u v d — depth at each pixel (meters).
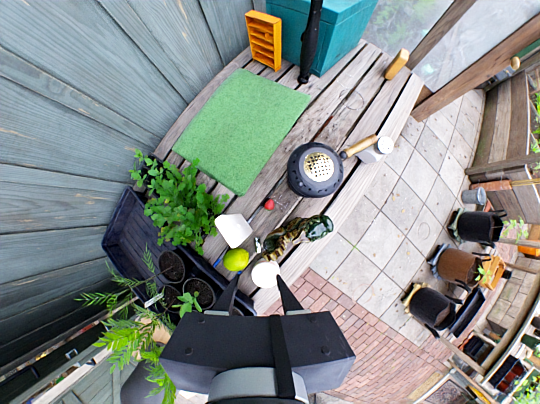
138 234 0.412
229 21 0.270
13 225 0.134
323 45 0.239
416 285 0.912
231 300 0.149
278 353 0.069
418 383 0.920
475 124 0.836
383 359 1.022
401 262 1.022
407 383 0.947
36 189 0.165
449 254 0.780
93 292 0.490
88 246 0.376
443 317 0.660
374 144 0.253
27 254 0.178
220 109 0.367
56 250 0.261
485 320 0.786
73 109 0.161
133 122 0.305
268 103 0.355
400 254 1.025
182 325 0.092
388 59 0.306
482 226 0.603
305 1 0.161
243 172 0.365
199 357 0.068
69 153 0.203
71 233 0.290
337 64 0.332
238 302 0.324
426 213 0.986
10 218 0.125
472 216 0.706
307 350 0.074
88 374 0.701
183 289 0.307
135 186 0.414
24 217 0.155
